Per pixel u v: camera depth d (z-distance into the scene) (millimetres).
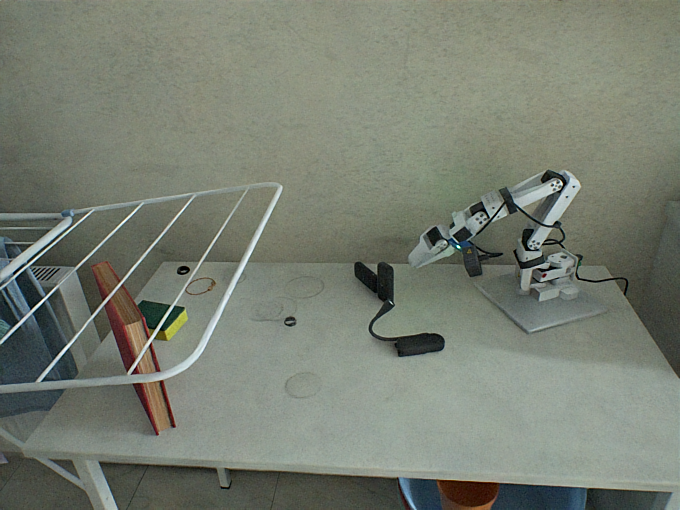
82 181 1175
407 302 1047
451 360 893
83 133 1117
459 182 1087
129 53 1023
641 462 701
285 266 1193
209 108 1062
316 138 1071
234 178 1134
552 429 756
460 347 921
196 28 987
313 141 1075
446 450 733
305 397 835
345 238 1180
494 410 792
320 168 1102
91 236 1246
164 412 772
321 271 1166
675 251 1036
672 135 998
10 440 1414
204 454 748
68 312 1241
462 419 780
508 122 1016
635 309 1197
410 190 1107
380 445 746
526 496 1174
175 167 1135
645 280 1157
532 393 819
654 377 836
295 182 1124
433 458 723
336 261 1213
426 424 775
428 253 985
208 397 845
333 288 1104
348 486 1543
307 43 981
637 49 930
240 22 974
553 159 1043
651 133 1000
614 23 914
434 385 844
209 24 981
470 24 937
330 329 984
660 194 1057
